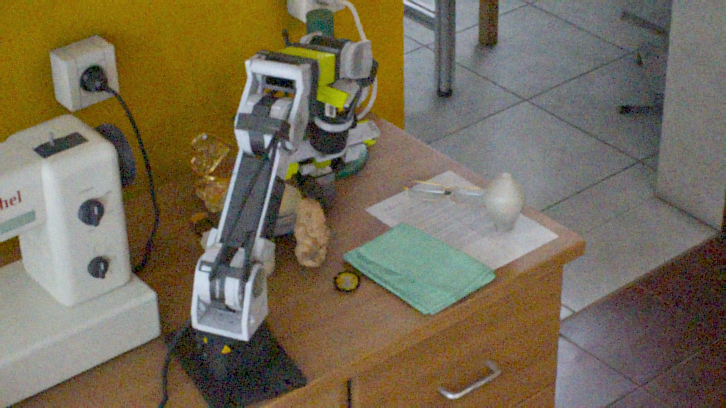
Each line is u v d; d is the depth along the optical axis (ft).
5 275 7.087
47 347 6.693
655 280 11.575
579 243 7.628
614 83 14.009
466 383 7.609
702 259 11.775
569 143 13.186
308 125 7.537
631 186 12.623
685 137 12.006
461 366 7.526
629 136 13.258
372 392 7.183
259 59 6.784
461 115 13.607
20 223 6.540
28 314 6.843
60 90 7.606
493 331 7.570
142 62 7.935
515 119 13.530
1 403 6.660
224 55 8.253
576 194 12.547
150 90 8.041
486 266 7.426
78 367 6.852
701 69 11.617
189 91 8.206
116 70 7.655
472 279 7.351
